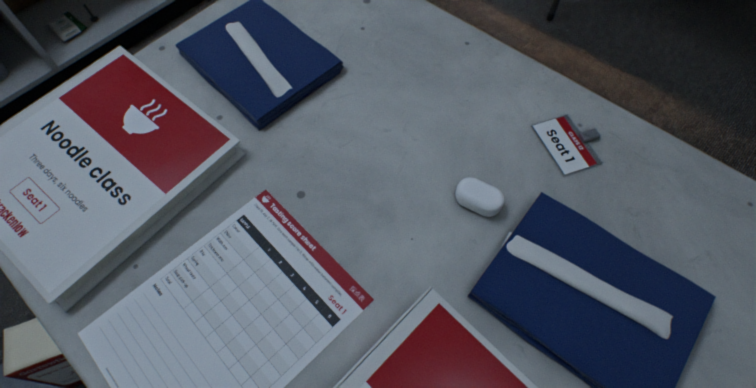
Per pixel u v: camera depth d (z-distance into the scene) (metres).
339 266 0.568
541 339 0.497
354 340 0.524
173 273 0.569
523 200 0.609
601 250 0.545
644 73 1.692
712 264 0.559
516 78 0.717
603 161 0.636
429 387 0.455
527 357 0.510
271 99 0.675
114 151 0.615
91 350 0.525
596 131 0.652
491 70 0.726
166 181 0.596
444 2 1.915
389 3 0.812
